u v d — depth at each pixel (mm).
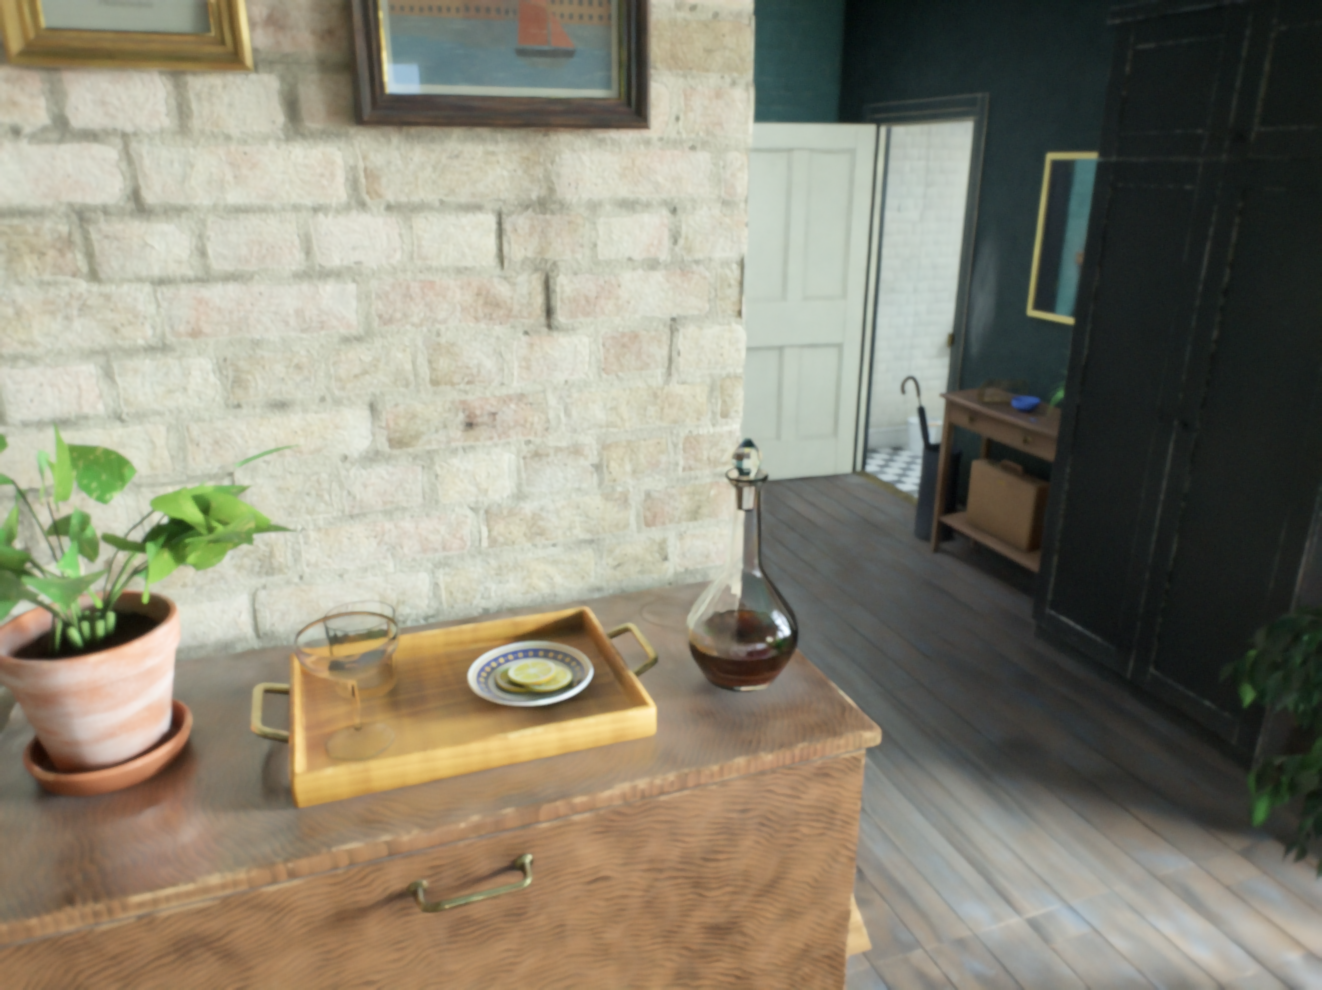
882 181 5553
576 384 1259
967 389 4906
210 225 1052
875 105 5361
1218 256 2943
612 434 1298
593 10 1106
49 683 854
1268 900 2548
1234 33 2812
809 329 5662
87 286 1032
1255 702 2998
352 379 1157
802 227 5451
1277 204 2756
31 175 984
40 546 1094
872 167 5447
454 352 1188
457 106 1077
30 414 1048
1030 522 4261
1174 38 3002
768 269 5490
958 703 3477
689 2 1158
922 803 2932
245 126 1035
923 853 2719
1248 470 2939
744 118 1225
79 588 704
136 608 992
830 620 4109
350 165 1084
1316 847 2747
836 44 5610
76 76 971
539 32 1093
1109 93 3261
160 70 991
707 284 1277
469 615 1308
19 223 993
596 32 1115
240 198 1054
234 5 969
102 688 878
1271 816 2877
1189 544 3172
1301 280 2715
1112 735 3284
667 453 1335
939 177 6121
